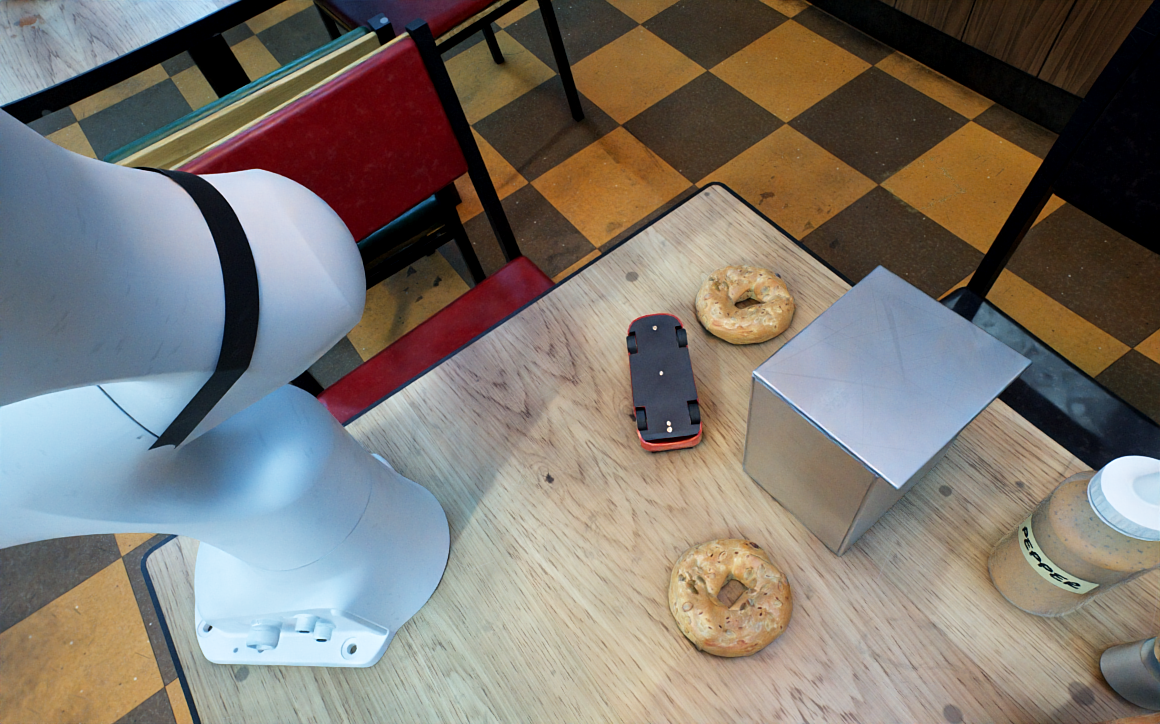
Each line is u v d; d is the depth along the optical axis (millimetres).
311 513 472
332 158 929
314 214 367
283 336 356
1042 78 1716
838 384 490
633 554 622
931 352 492
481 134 2071
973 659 546
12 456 325
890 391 482
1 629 1496
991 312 1012
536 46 2242
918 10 1876
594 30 2241
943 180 1739
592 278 785
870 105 1902
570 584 616
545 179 1940
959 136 1803
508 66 2212
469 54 2270
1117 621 548
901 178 1761
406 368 1107
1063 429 913
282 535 467
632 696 565
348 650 612
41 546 1579
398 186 1005
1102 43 1582
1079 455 612
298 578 525
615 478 660
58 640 1464
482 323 1131
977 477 615
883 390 483
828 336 510
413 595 612
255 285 331
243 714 602
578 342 744
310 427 470
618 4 2291
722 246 782
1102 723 435
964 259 1616
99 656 1434
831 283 736
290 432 459
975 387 475
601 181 1906
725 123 1948
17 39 1194
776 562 601
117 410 336
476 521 658
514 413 711
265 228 343
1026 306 1534
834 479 509
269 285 340
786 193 1790
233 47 2473
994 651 547
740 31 2135
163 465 383
